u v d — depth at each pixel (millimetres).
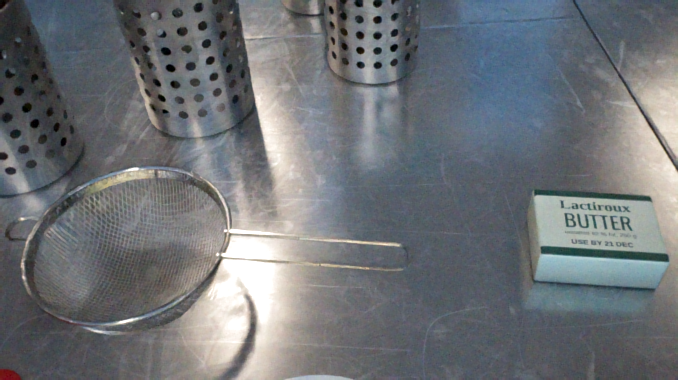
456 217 577
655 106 677
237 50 639
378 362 477
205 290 490
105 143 674
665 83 705
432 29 805
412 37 704
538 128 660
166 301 520
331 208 592
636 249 496
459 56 759
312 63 762
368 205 593
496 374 466
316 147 654
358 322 503
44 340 503
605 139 643
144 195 615
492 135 655
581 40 773
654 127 656
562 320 496
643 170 609
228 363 482
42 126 596
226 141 667
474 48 770
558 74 725
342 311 511
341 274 537
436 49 772
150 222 590
